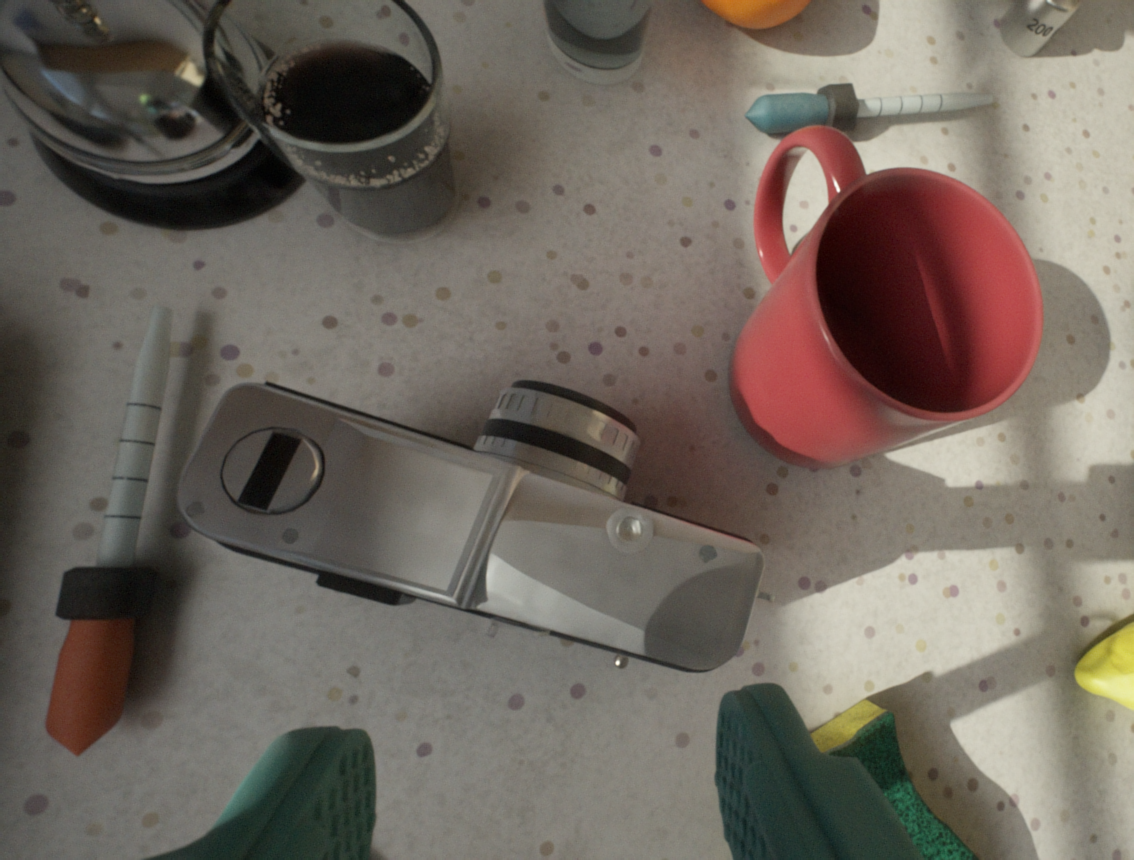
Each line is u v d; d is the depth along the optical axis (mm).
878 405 167
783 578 249
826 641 251
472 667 213
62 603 169
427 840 201
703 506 245
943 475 278
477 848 205
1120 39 358
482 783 208
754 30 286
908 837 72
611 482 182
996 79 325
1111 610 293
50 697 169
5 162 197
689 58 274
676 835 223
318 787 74
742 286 264
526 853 209
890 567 264
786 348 186
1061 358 308
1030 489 291
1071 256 321
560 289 242
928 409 229
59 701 168
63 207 199
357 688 202
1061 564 289
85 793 179
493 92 246
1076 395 308
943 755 258
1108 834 274
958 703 263
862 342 273
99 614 171
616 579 150
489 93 246
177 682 189
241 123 197
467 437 224
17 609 181
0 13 165
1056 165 328
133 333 200
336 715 199
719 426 252
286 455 133
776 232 251
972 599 273
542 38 256
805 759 84
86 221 201
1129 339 324
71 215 200
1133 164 345
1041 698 275
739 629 157
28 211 197
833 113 272
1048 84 335
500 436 172
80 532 188
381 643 206
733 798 98
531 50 253
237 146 197
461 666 212
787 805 77
